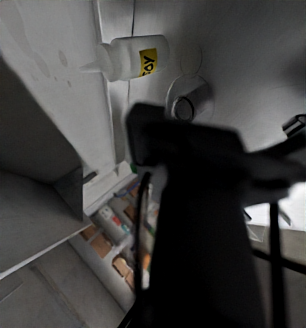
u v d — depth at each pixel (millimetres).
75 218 512
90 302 1699
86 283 1908
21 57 204
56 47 224
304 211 251
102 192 1597
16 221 244
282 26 141
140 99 399
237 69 191
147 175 83
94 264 2305
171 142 55
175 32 218
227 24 170
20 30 183
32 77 233
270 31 149
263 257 1906
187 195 62
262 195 59
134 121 54
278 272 52
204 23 185
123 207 2831
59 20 202
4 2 158
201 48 206
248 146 250
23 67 214
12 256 189
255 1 144
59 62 244
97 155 668
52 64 239
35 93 255
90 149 571
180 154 51
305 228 272
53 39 214
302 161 63
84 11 214
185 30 206
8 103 237
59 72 257
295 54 146
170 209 64
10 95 230
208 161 52
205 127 52
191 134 51
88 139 502
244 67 184
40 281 1330
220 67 204
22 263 203
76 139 452
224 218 53
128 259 2479
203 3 173
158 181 70
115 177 1457
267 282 1475
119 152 799
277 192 53
